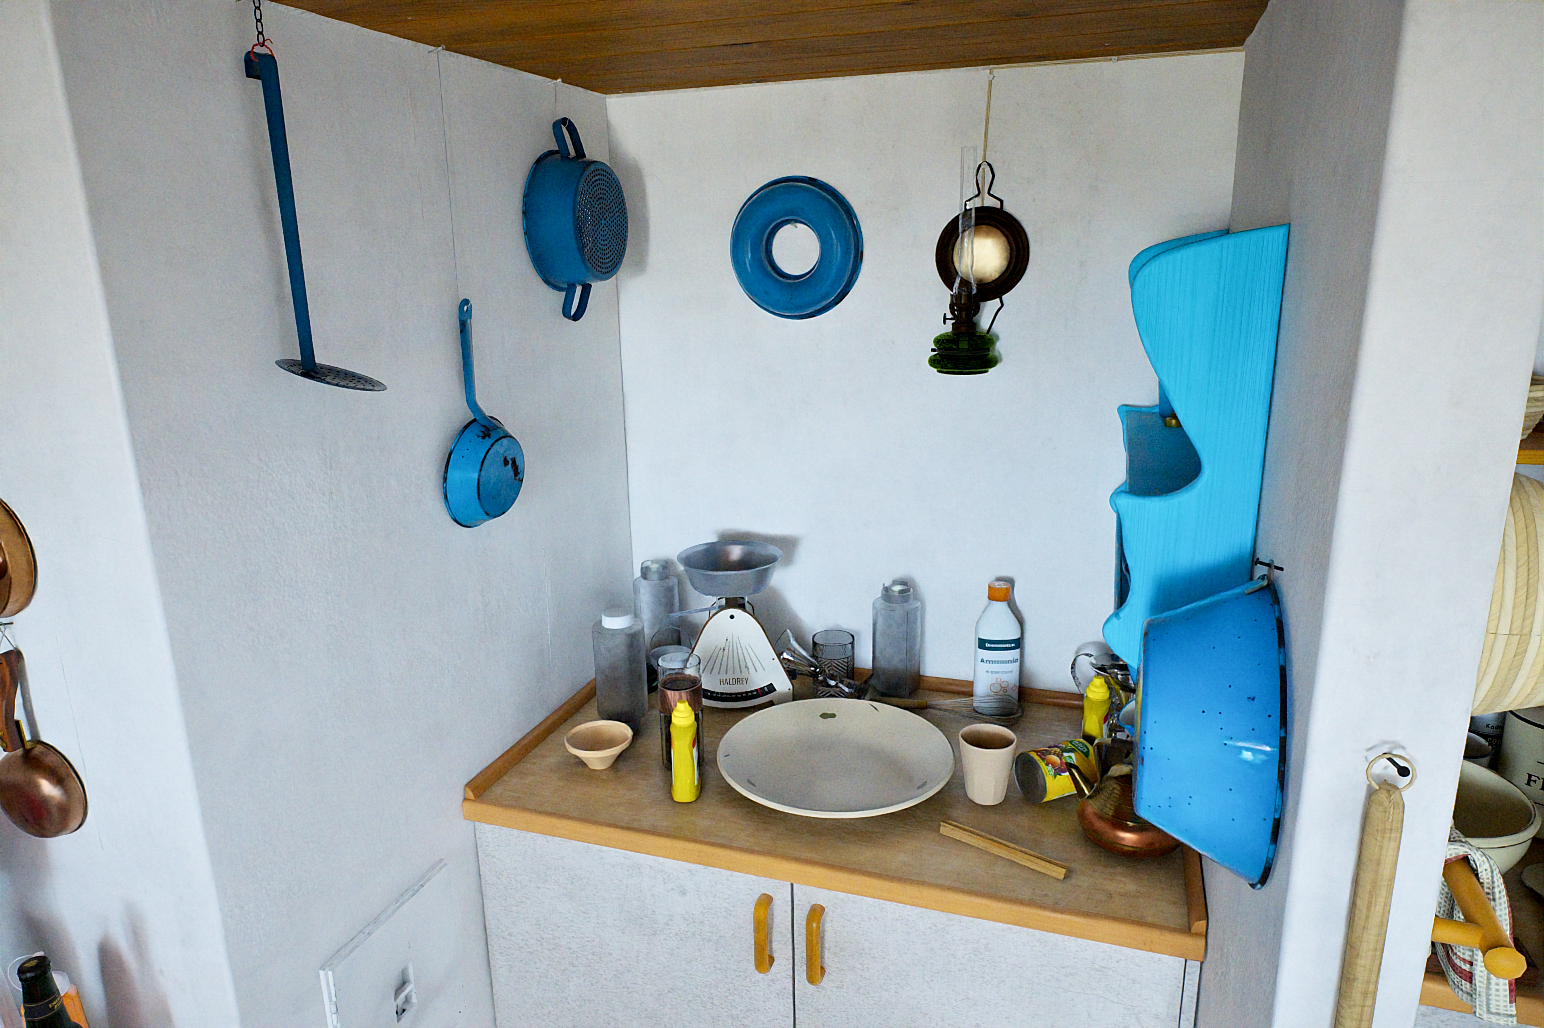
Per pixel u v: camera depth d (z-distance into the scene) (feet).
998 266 5.396
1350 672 2.316
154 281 3.243
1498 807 4.261
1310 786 2.413
